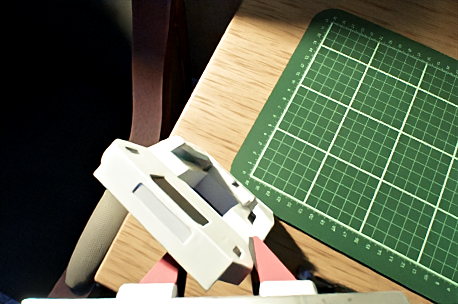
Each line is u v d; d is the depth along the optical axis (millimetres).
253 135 239
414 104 245
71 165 567
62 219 539
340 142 236
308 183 227
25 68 645
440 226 216
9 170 565
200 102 251
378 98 247
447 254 210
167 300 71
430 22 271
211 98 252
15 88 654
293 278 100
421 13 274
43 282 517
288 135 239
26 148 578
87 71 704
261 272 103
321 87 251
